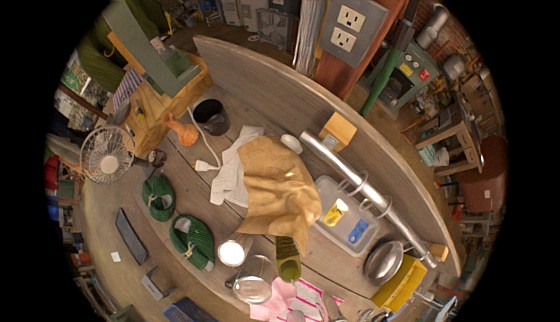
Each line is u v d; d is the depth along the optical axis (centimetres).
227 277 30.8
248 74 25.6
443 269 18.1
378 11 6.8
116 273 85.7
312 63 32.3
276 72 20.2
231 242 23.5
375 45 14.0
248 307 28.7
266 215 32.4
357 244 32.4
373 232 31.6
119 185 117.7
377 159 20.0
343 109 18.2
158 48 44.4
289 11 105.5
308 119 26.0
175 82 38.4
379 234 33.1
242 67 24.5
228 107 40.3
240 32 167.4
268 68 20.4
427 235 19.9
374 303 24.9
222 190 35.1
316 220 33.5
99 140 15.5
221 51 23.0
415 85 84.1
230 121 39.3
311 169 36.8
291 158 31.4
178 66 40.1
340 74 24.7
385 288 26.6
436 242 17.5
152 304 83.7
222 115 31.8
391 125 135.2
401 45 11.8
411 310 76.5
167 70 32.0
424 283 88.6
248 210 34.6
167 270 101.0
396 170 17.8
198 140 38.2
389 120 136.5
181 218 31.3
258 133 35.1
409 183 16.9
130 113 42.3
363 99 140.7
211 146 37.9
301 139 21.8
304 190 30.4
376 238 32.9
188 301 89.2
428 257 16.3
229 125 38.0
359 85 139.3
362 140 19.6
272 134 36.0
